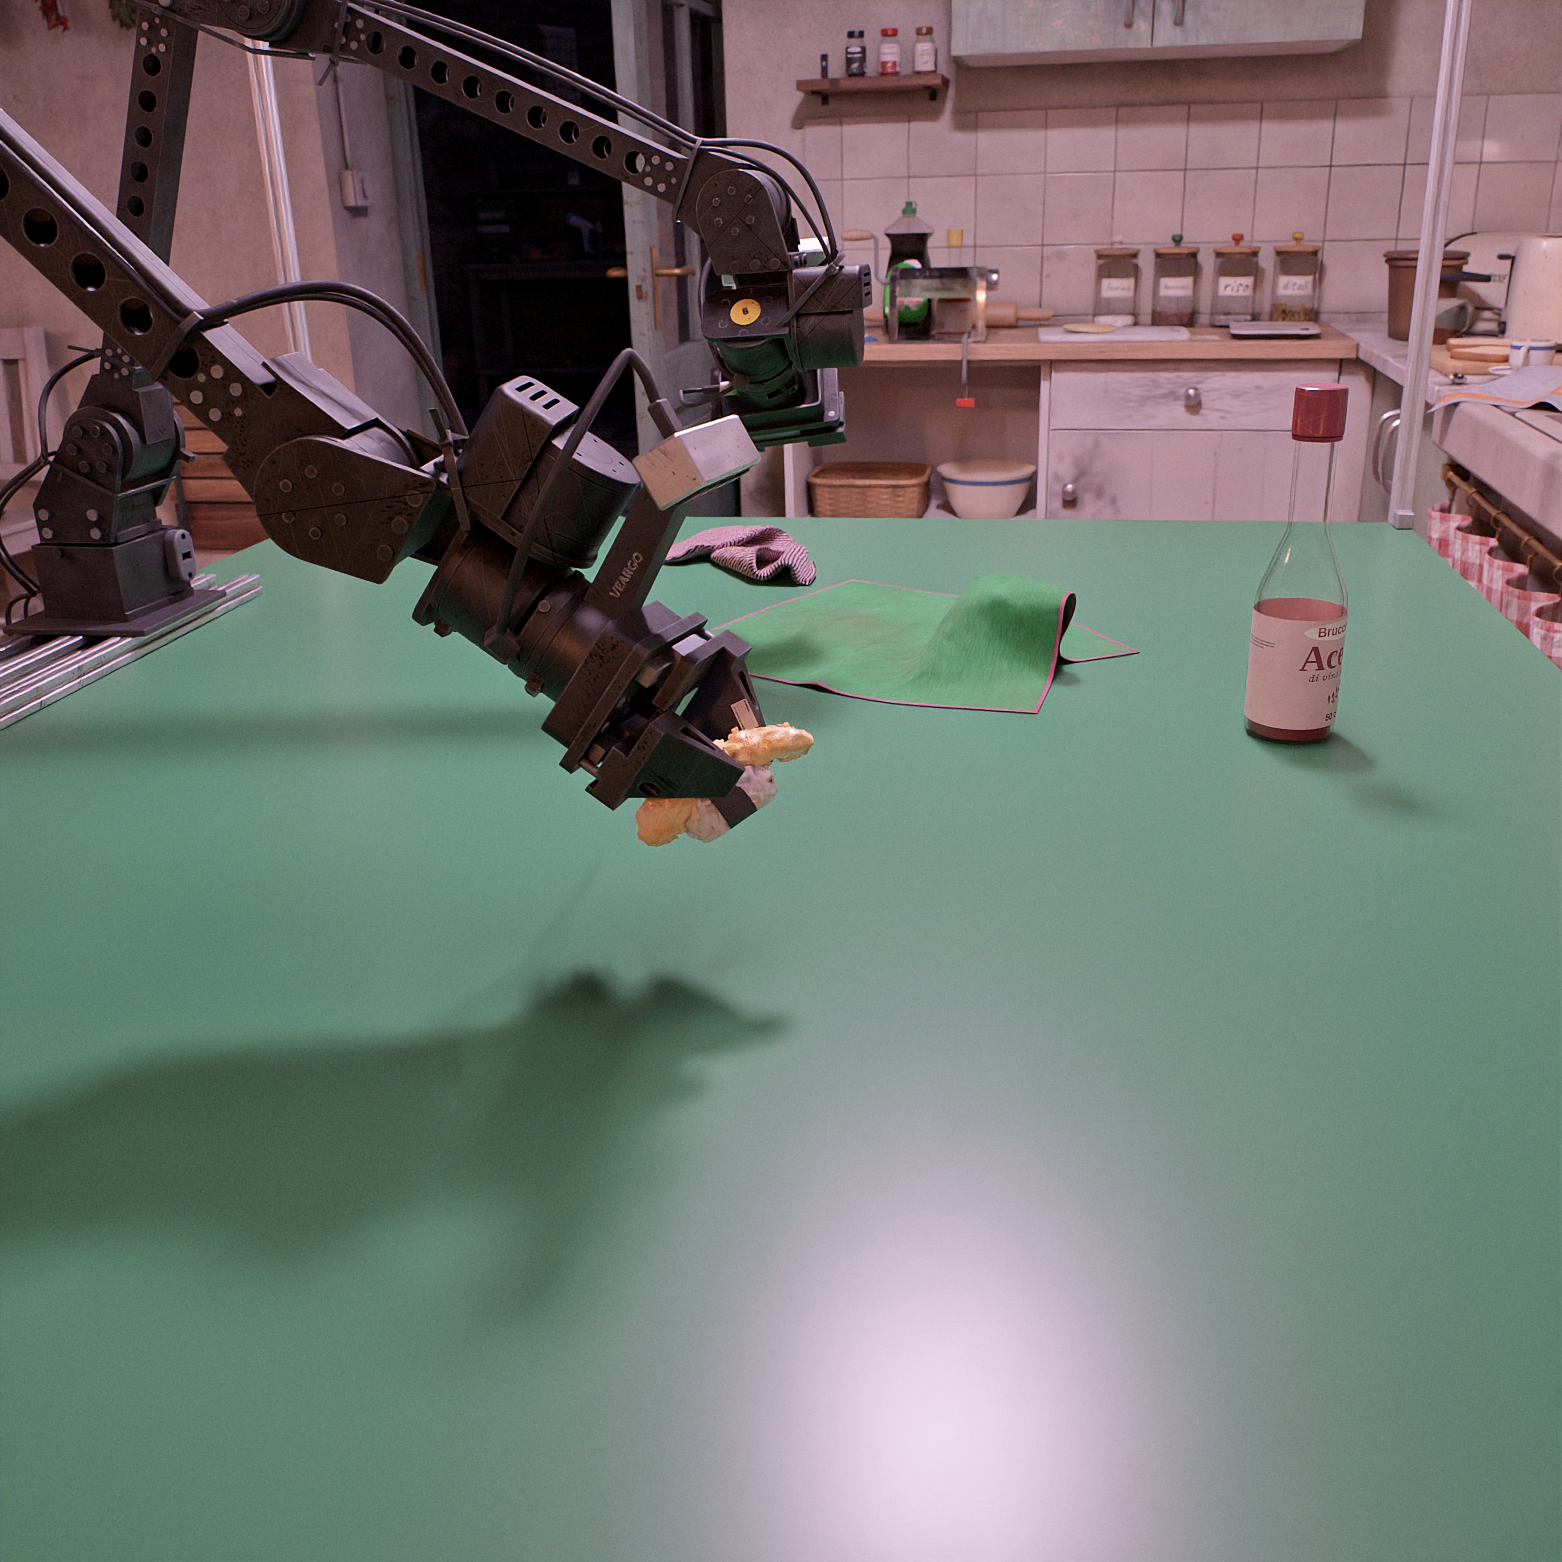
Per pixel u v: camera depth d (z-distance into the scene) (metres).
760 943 0.756
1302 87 3.070
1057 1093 0.623
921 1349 0.487
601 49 8.659
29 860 0.880
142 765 1.027
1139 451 3.004
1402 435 1.589
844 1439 0.452
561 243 8.581
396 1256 0.538
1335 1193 0.556
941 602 1.367
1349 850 0.840
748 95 3.288
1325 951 0.731
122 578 1.278
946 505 3.434
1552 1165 0.567
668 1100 0.627
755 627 1.306
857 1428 0.456
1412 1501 0.424
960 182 3.260
